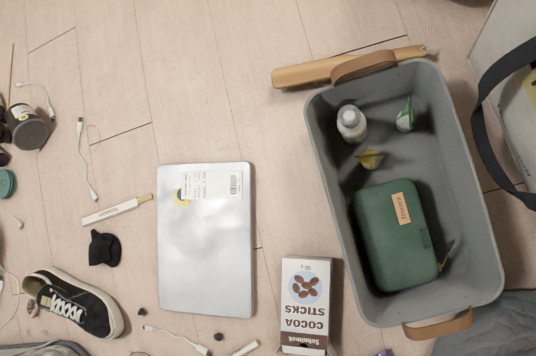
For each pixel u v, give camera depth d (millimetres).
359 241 653
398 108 646
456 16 629
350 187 663
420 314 494
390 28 661
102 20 843
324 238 676
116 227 800
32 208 876
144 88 797
